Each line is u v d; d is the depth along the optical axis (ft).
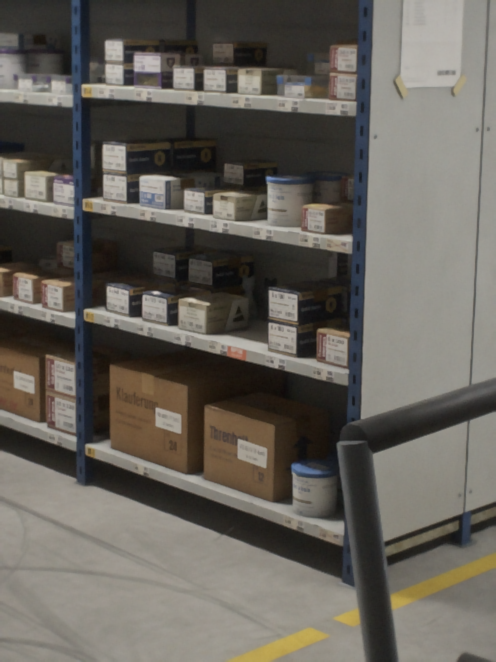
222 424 11.775
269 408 11.798
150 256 14.019
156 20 13.485
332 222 10.613
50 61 13.604
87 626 10.035
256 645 9.768
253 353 11.228
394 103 10.196
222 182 12.229
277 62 12.431
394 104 10.198
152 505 12.574
